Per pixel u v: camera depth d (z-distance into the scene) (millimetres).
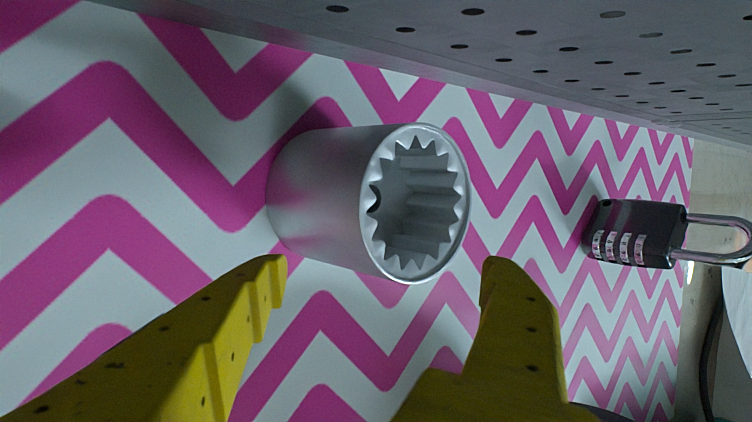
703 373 451
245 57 149
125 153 129
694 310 451
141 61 130
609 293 328
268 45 154
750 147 483
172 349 74
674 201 395
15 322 116
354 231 125
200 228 143
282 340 164
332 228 132
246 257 154
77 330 125
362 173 123
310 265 170
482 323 82
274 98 156
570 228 287
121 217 130
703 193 444
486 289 96
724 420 465
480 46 132
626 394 358
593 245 288
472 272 229
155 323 81
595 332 318
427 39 127
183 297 142
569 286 291
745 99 198
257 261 104
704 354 462
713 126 290
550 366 72
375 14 109
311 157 143
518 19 108
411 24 115
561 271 284
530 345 76
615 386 344
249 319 97
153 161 134
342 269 179
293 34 142
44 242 119
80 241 124
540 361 73
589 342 314
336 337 179
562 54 137
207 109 142
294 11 109
